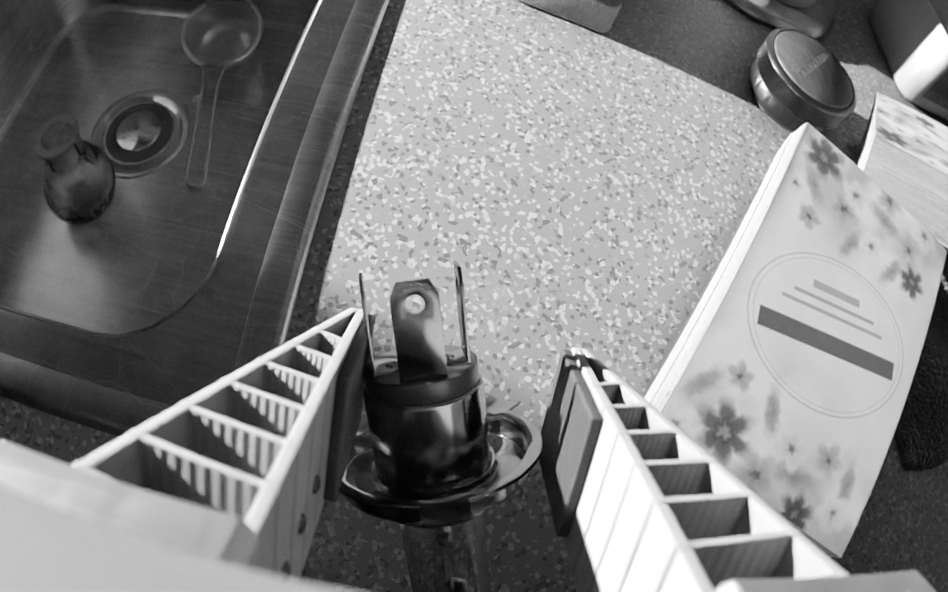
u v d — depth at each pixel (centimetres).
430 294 11.0
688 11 40.8
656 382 26.5
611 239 31.3
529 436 12.7
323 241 28.2
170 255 43.8
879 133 30.2
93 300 41.1
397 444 11.4
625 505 8.0
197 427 7.0
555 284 29.6
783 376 24.7
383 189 29.9
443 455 11.4
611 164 33.3
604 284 30.2
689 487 8.4
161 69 50.3
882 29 45.6
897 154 29.3
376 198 29.6
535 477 25.8
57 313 40.0
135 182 45.5
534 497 25.4
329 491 9.9
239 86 51.0
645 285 30.6
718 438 23.5
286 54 53.4
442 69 33.6
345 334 10.9
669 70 37.5
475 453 11.8
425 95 32.7
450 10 35.8
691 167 34.5
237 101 50.4
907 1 41.9
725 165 35.2
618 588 7.5
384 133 31.2
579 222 31.3
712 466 8.4
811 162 28.5
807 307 25.9
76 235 42.7
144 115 47.7
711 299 26.6
